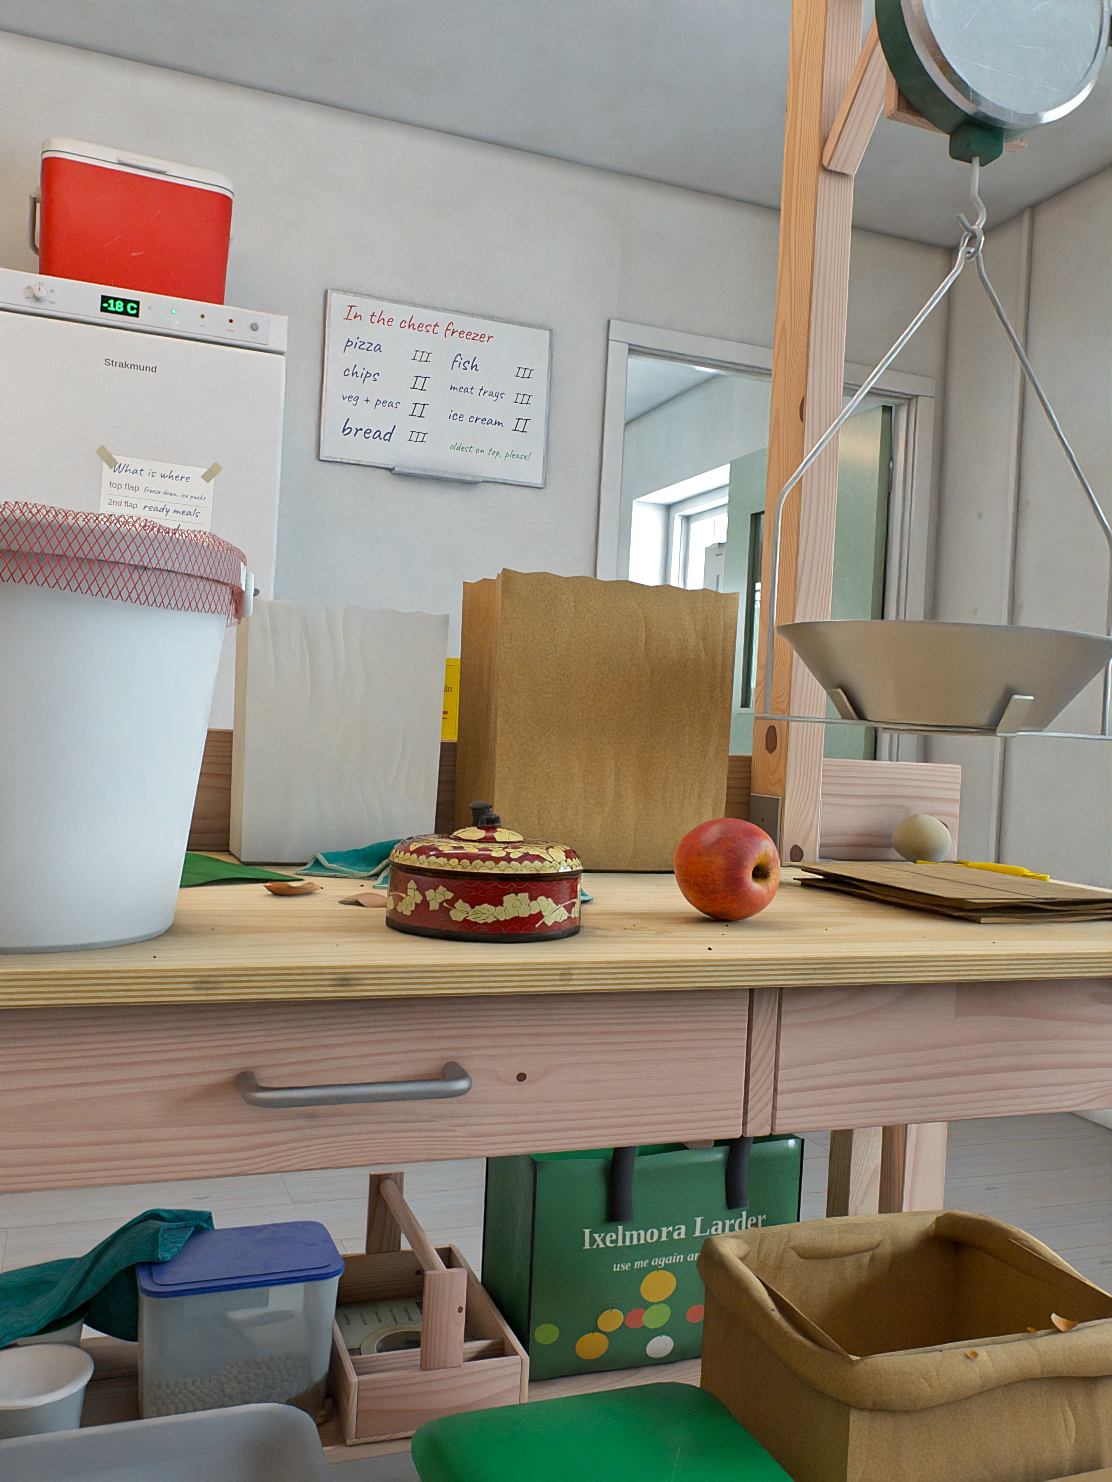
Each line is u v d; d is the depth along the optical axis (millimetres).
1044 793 3426
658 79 2990
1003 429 3651
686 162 3411
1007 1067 823
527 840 766
